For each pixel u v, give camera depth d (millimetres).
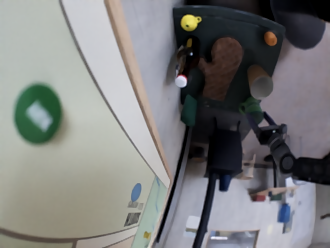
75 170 88
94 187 112
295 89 708
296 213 930
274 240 858
